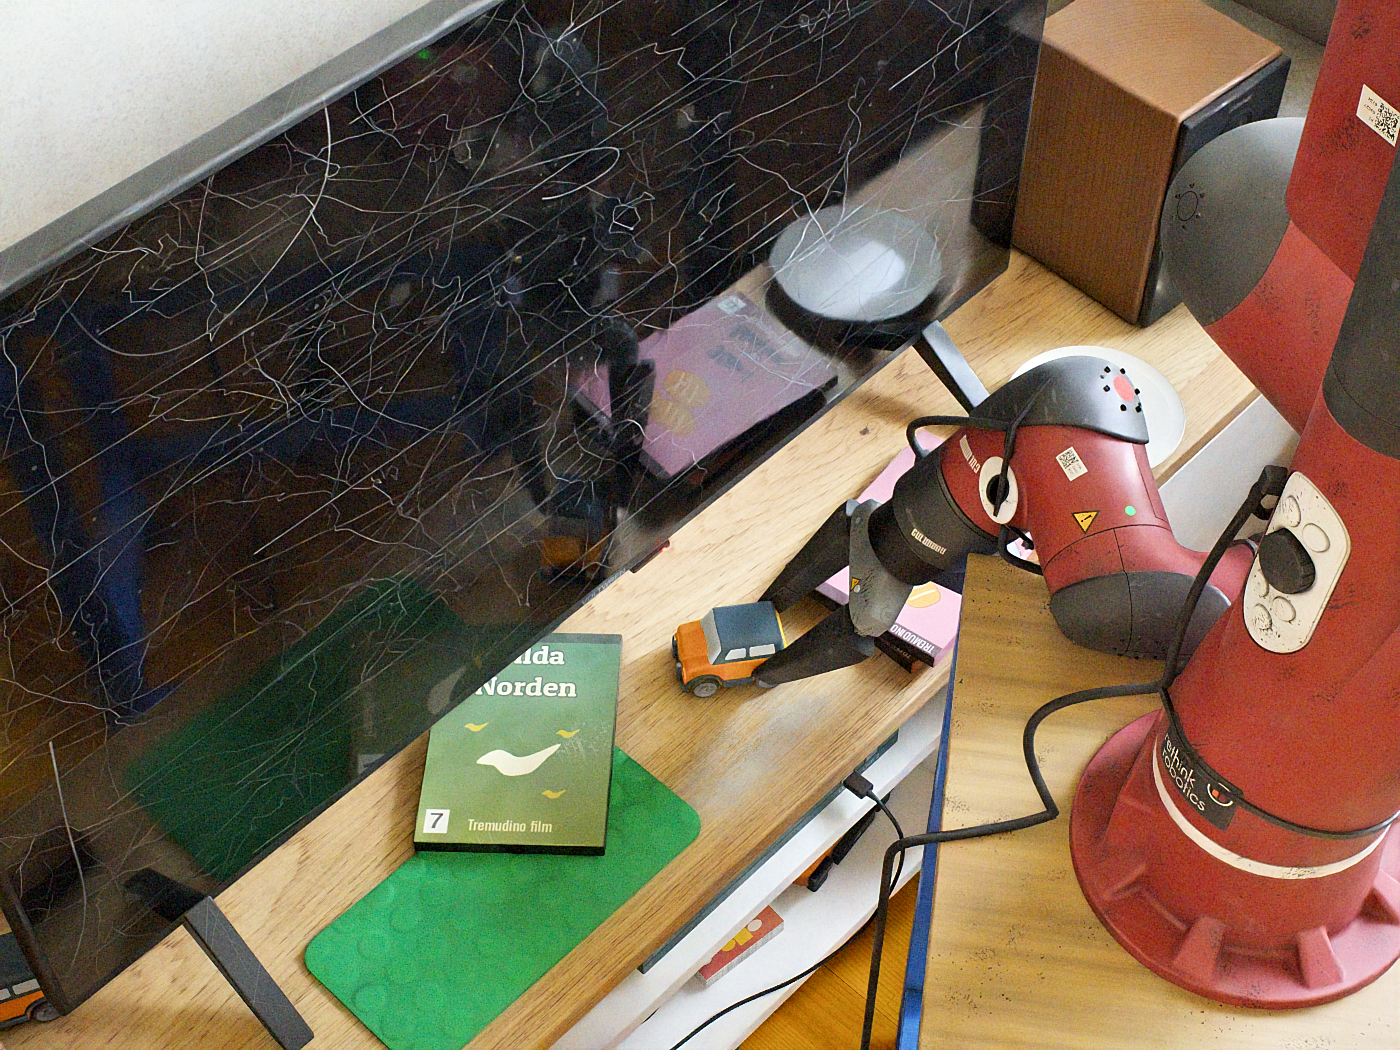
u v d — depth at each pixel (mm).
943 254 1692
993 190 1696
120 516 1133
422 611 1407
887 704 1589
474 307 1266
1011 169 1700
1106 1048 1191
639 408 1472
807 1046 1930
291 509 1241
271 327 1140
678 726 1577
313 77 1084
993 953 1229
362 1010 1425
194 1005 1432
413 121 1135
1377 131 952
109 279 1033
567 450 1432
